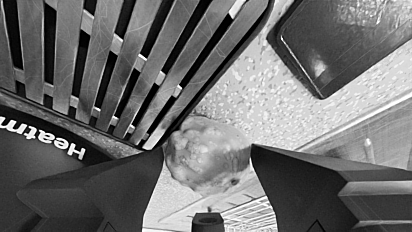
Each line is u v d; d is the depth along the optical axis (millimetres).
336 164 59
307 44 92
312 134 166
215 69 89
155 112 111
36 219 92
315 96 128
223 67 89
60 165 111
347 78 114
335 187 53
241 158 109
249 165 121
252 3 68
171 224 438
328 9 80
